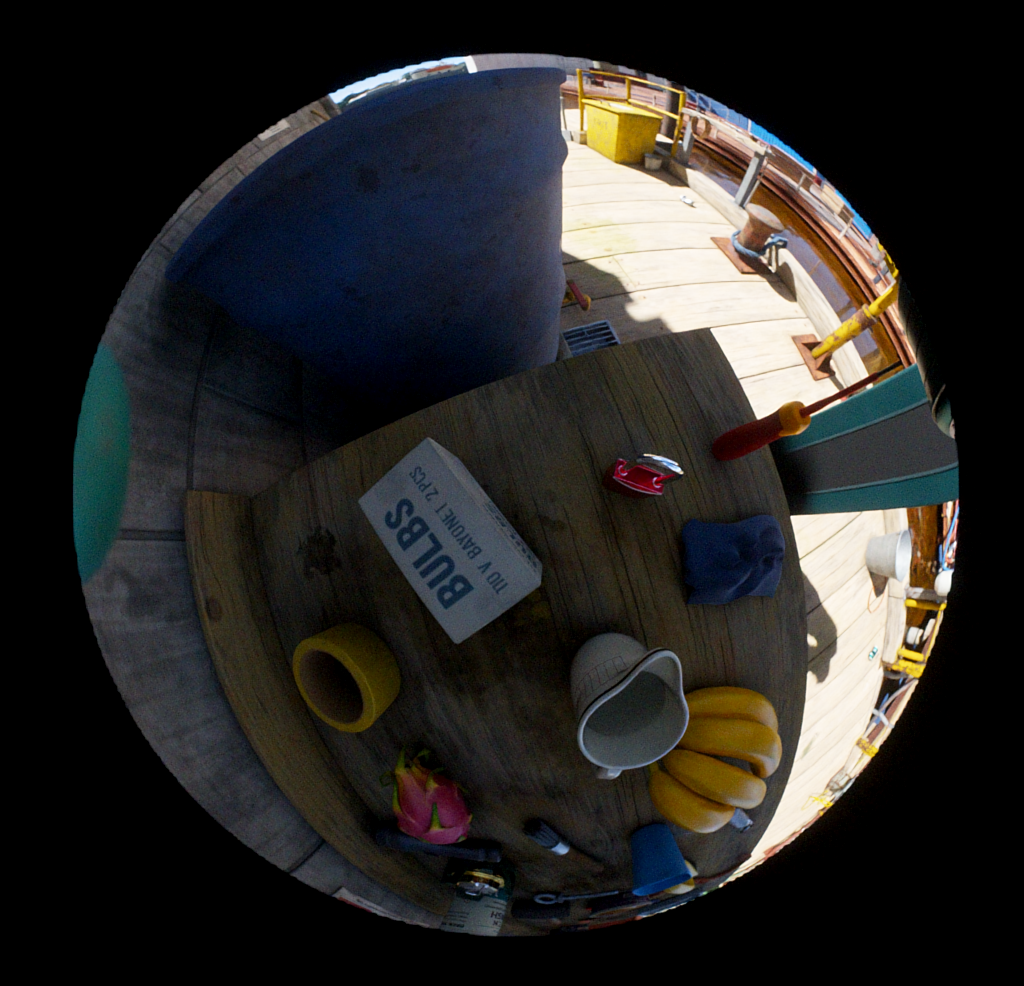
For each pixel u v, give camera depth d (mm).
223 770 95
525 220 210
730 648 188
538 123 110
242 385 314
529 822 185
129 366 99
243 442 309
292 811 133
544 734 200
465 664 215
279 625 243
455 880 126
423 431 241
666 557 205
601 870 144
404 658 222
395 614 227
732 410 209
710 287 1086
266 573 251
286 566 248
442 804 150
